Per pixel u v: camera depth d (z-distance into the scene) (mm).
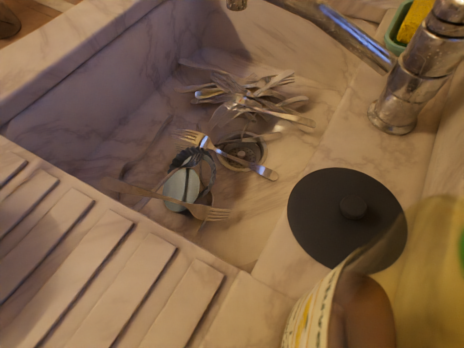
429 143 340
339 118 362
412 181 313
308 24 583
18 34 1981
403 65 296
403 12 463
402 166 324
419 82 289
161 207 513
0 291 260
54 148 490
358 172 318
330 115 623
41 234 288
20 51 442
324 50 607
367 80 399
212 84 626
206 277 264
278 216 501
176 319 246
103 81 523
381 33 456
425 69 280
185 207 488
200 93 623
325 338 115
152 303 258
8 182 326
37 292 259
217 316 247
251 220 498
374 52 306
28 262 273
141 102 640
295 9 311
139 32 549
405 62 292
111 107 567
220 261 276
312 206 294
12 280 265
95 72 499
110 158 570
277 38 640
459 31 251
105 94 540
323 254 269
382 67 311
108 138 594
